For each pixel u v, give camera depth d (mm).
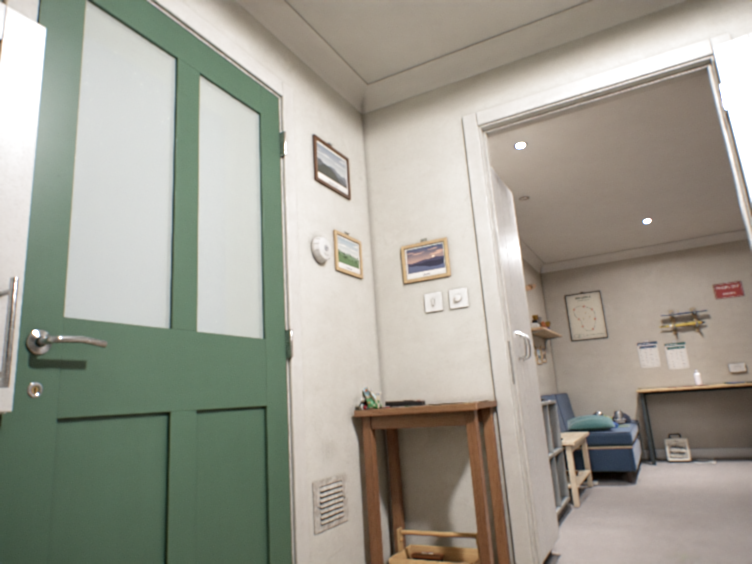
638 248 6287
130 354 1310
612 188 4334
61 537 1104
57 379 1140
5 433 1033
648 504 3692
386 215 2599
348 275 2355
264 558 1615
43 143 1203
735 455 5555
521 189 4218
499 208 2797
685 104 3094
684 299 6038
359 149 2677
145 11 1548
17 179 890
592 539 2941
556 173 3953
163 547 1313
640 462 5678
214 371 1548
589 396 6328
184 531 1362
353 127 2659
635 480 4642
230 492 1538
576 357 6473
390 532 2297
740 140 1867
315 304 2080
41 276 1148
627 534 2990
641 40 2168
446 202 2457
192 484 1409
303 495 1791
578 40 2294
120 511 1229
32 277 1130
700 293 5974
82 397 1183
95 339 1170
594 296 6492
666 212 5046
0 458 1018
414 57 2496
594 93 2226
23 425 1065
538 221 5046
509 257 2810
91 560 1151
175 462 1373
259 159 1937
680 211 5046
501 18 2277
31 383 1091
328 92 2483
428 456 2285
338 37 2324
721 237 5950
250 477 1620
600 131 3350
